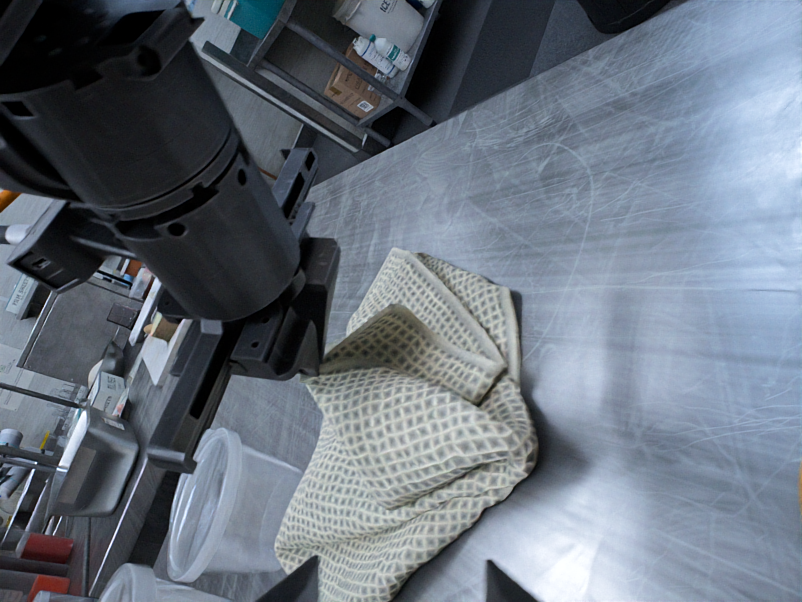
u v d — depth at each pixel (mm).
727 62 251
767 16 243
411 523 294
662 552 191
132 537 847
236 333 220
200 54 2617
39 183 161
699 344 210
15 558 1046
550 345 276
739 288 205
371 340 318
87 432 859
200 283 190
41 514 1828
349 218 609
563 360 265
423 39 2586
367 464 273
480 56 2514
